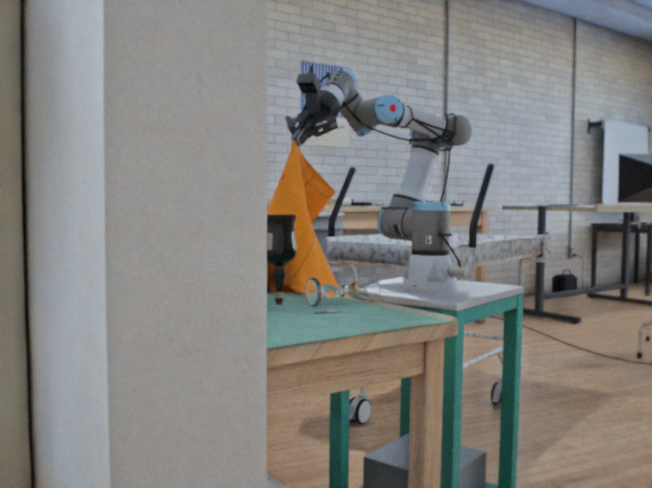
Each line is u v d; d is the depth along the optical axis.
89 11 0.531
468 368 3.644
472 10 5.764
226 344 0.584
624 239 5.996
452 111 5.685
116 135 0.515
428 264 1.507
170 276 0.549
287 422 2.740
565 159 6.715
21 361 0.757
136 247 0.530
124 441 0.533
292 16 4.665
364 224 4.253
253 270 0.596
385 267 5.331
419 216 1.518
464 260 2.375
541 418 2.802
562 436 2.584
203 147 0.559
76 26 0.563
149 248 0.536
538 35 6.338
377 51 5.148
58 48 0.615
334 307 1.156
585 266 7.048
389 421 2.762
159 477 0.553
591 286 6.982
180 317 0.556
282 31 4.623
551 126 6.541
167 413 0.554
